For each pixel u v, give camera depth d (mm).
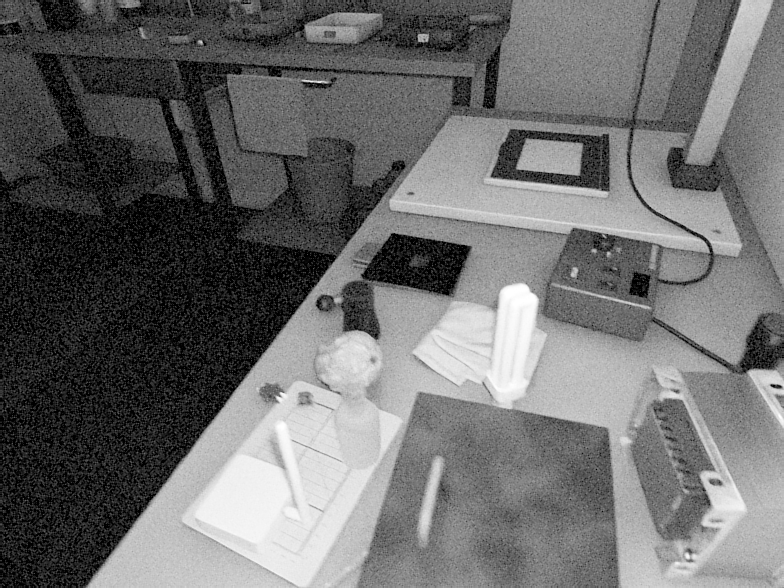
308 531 420
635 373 554
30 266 2227
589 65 1731
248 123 1528
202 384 1635
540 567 347
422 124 2050
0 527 1269
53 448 1454
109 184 2322
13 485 1362
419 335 614
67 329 1876
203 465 477
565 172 892
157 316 1922
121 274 2155
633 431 494
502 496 389
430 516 352
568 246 662
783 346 412
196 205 2626
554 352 584
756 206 808
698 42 1418
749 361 441
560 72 1772
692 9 1550
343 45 1479
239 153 2434
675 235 737
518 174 885
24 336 1851
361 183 2314
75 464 1409
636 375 552
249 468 449
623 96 1754
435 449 425
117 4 2049
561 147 984
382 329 624
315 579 393
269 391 534
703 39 1366
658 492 392
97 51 1609
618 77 1724
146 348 1780
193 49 1498
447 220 837
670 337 598
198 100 1636
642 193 846
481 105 1929
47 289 2086
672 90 1661
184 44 1558
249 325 1864
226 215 1902
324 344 532
